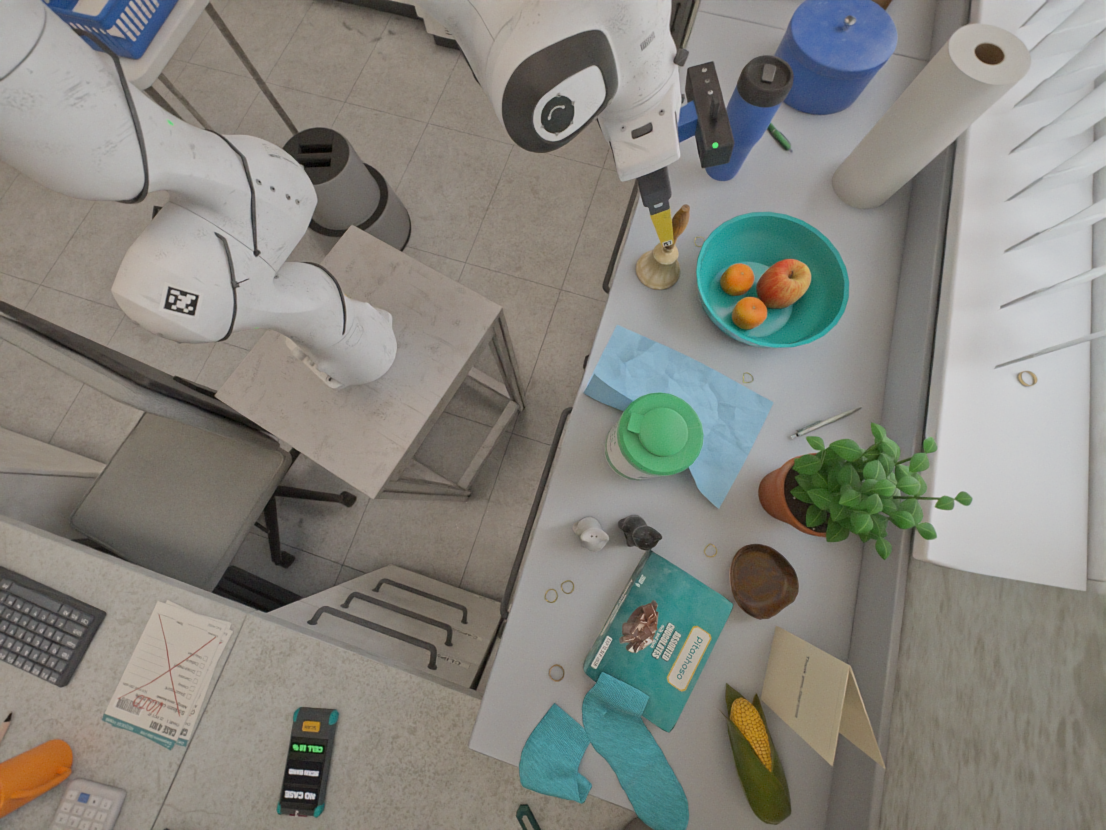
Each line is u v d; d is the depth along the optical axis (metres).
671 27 1.714
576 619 0.595
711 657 0.582
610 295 0.714
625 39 0.330
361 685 0.712
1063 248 0.590
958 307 0.570
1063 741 0.351
